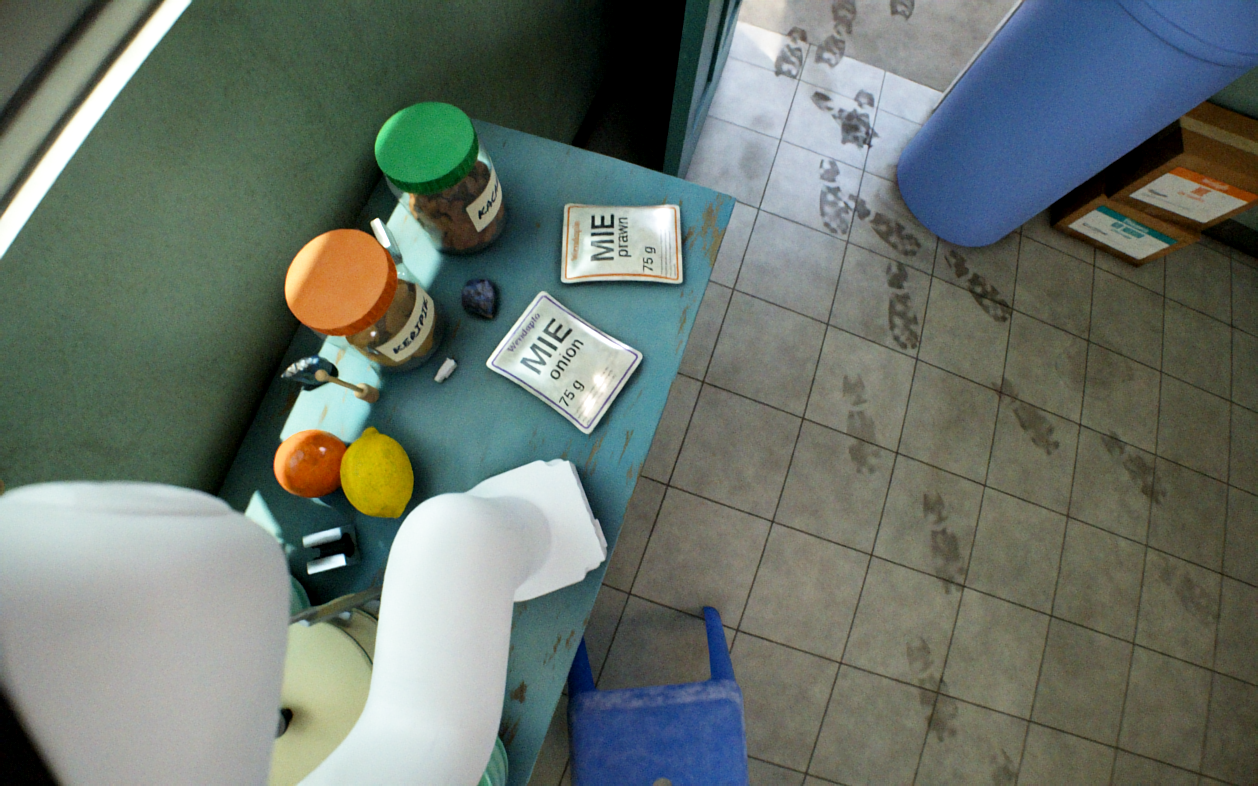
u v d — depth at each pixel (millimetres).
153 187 362
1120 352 1372
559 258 594
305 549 511
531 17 854
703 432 1280
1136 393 1344
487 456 540
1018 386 1335
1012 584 1212
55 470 357
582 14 1064
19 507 77
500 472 537
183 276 417
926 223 1426
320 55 469
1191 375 1365
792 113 1515
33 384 324
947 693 1149
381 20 527
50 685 61
